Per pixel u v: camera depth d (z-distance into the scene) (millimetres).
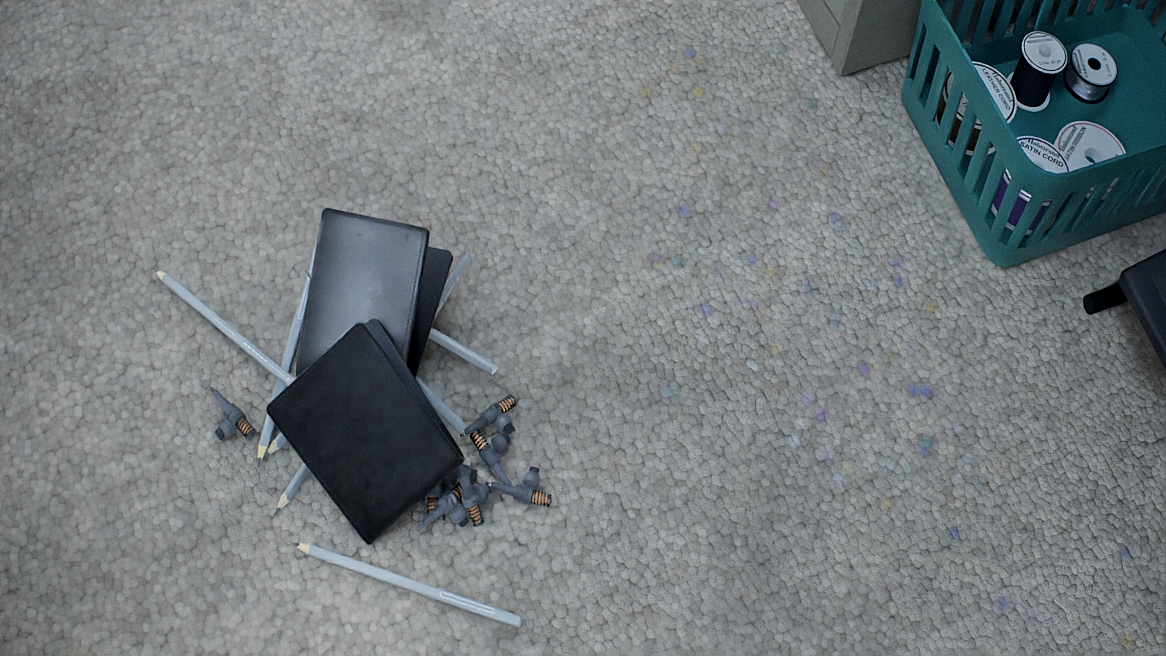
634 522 998
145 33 1155
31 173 1070
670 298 1095
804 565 999
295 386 921
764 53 1236
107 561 924
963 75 1099
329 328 989
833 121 1208
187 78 1137
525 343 1058
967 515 1037
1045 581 1018
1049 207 1083
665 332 1080
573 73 1194
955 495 1044
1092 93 1252
